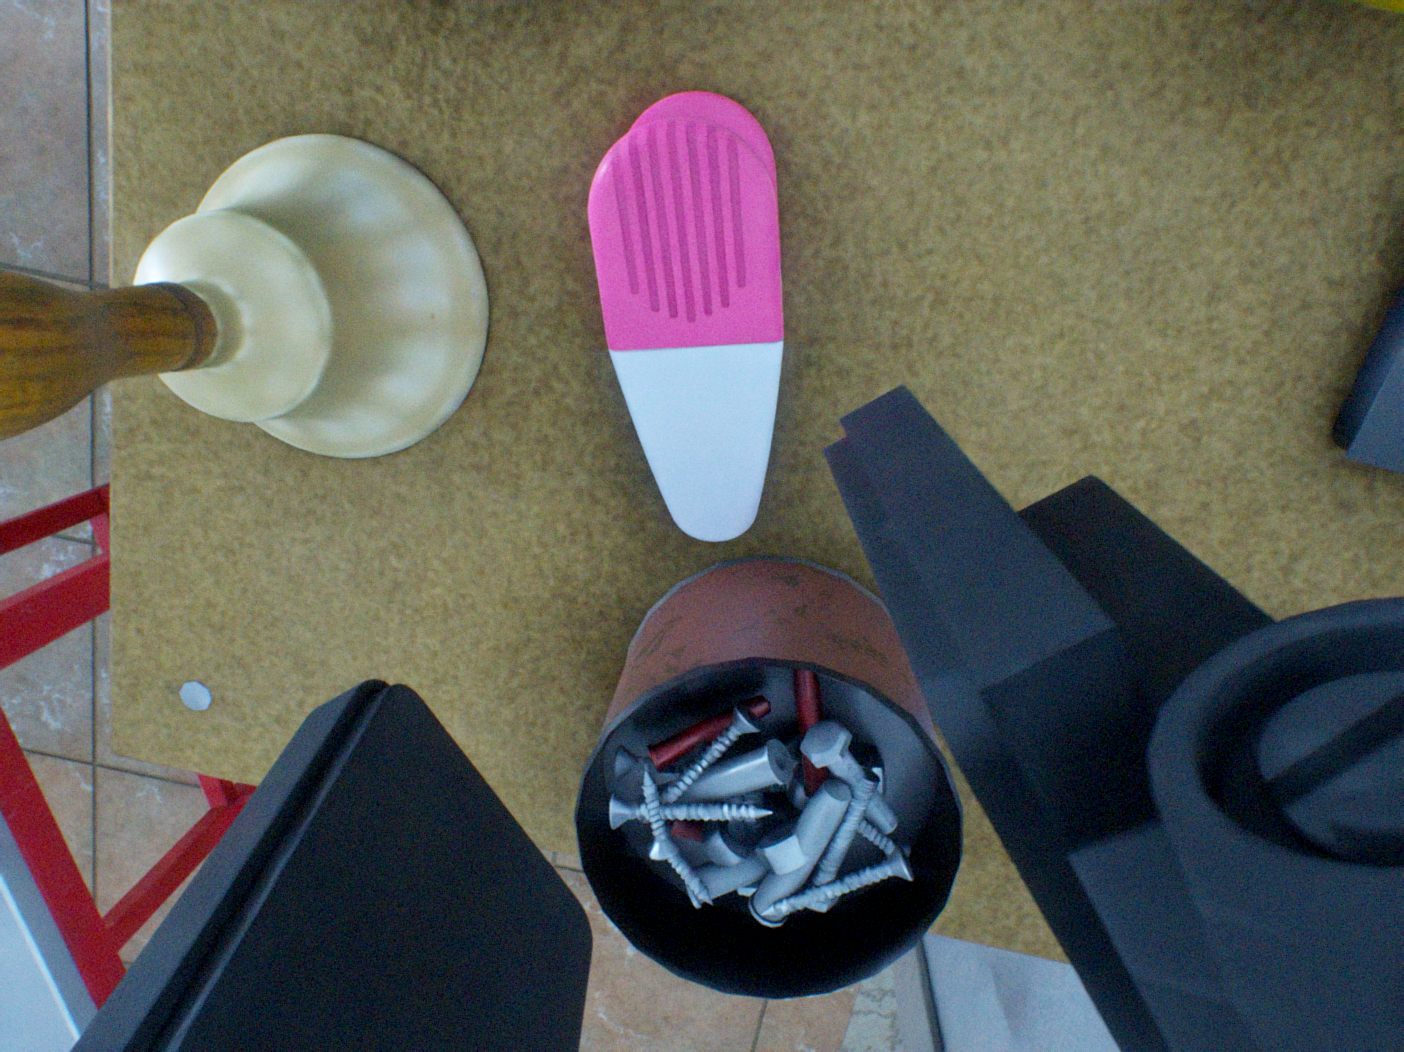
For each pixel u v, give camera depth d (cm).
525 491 26.5
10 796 46.2
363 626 28.1
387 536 27.3
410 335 23.3
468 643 28.0
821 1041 139.9
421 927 6.4
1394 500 24.6
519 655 28.0
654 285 20.5
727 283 20.4
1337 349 23.6
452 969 6.5
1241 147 22.5
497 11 23.0
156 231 25.3
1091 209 23.2
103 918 94.7
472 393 25.8
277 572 27.9
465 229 24.4
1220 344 23.8
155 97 24.3
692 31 22.8
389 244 22.8
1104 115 22.6
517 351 25.4
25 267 116.6
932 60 22.5
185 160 24.7
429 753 7.5
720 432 23.0
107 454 122.8
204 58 23.9
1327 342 23.6
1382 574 25.1
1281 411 24.2
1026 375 24.4
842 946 23.0
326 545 27.5
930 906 21.5
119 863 141.6
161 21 23.8
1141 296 23.7
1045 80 22.5
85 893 49.3
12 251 116.1
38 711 135.0
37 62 109.5
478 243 24.7
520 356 25.4
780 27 22.6
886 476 5.4
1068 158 22.9
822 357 24.8
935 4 22.2
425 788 7.2
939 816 22.6
